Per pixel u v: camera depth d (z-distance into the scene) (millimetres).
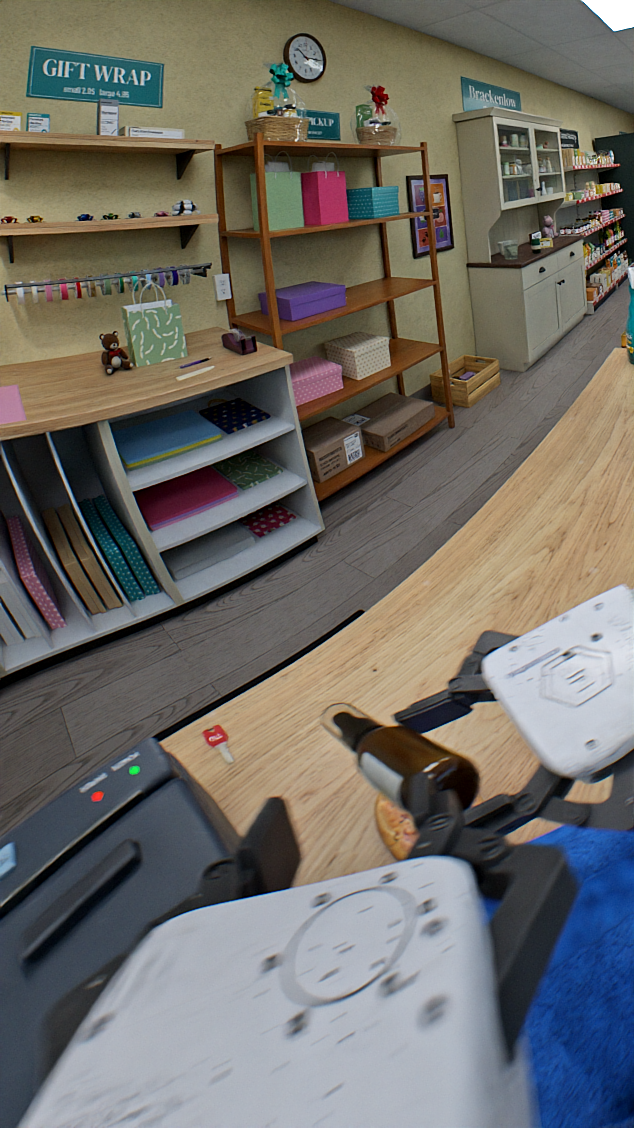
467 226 3516
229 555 1098
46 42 1269
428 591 419
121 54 1551
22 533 626
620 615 151
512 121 3708
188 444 1147
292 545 1232
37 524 600
